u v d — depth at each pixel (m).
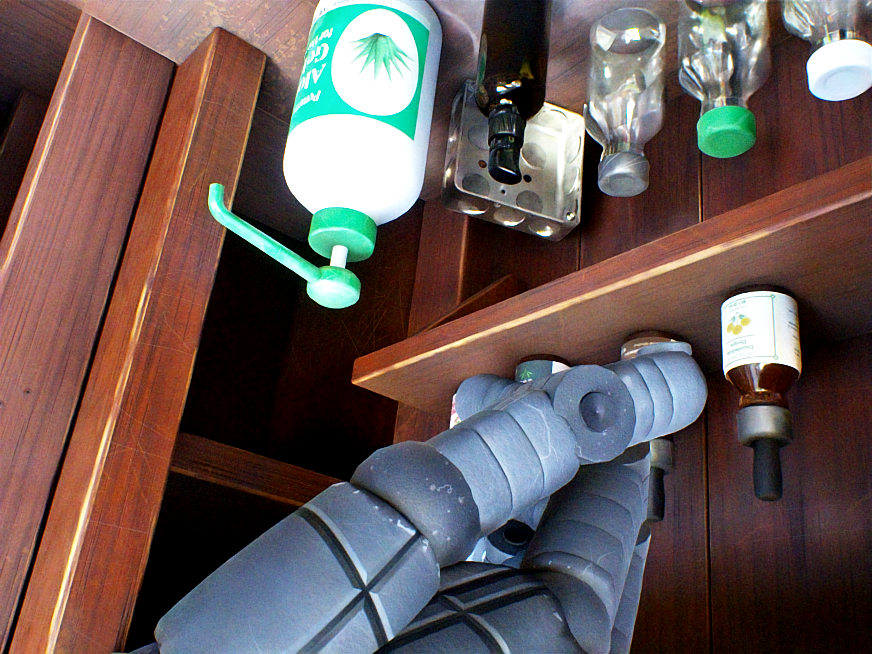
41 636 0.483
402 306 0.891
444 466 0.115
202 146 0.613
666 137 0.657
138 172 0.656
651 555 0.540
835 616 0.443
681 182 0.629
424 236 0.812
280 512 0.710
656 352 0.139
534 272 0.721
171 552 0.913
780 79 0.591
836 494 0.464
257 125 0.907
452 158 0.650
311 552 0.103
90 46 0.658
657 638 0.517
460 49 0.645
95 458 0.518
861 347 0.481
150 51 0.689
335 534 0.105
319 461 0.911
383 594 0.102
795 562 0.468
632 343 0.503
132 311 0.563
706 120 0.510
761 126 0.590
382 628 0.101
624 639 0.133
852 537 0.450
